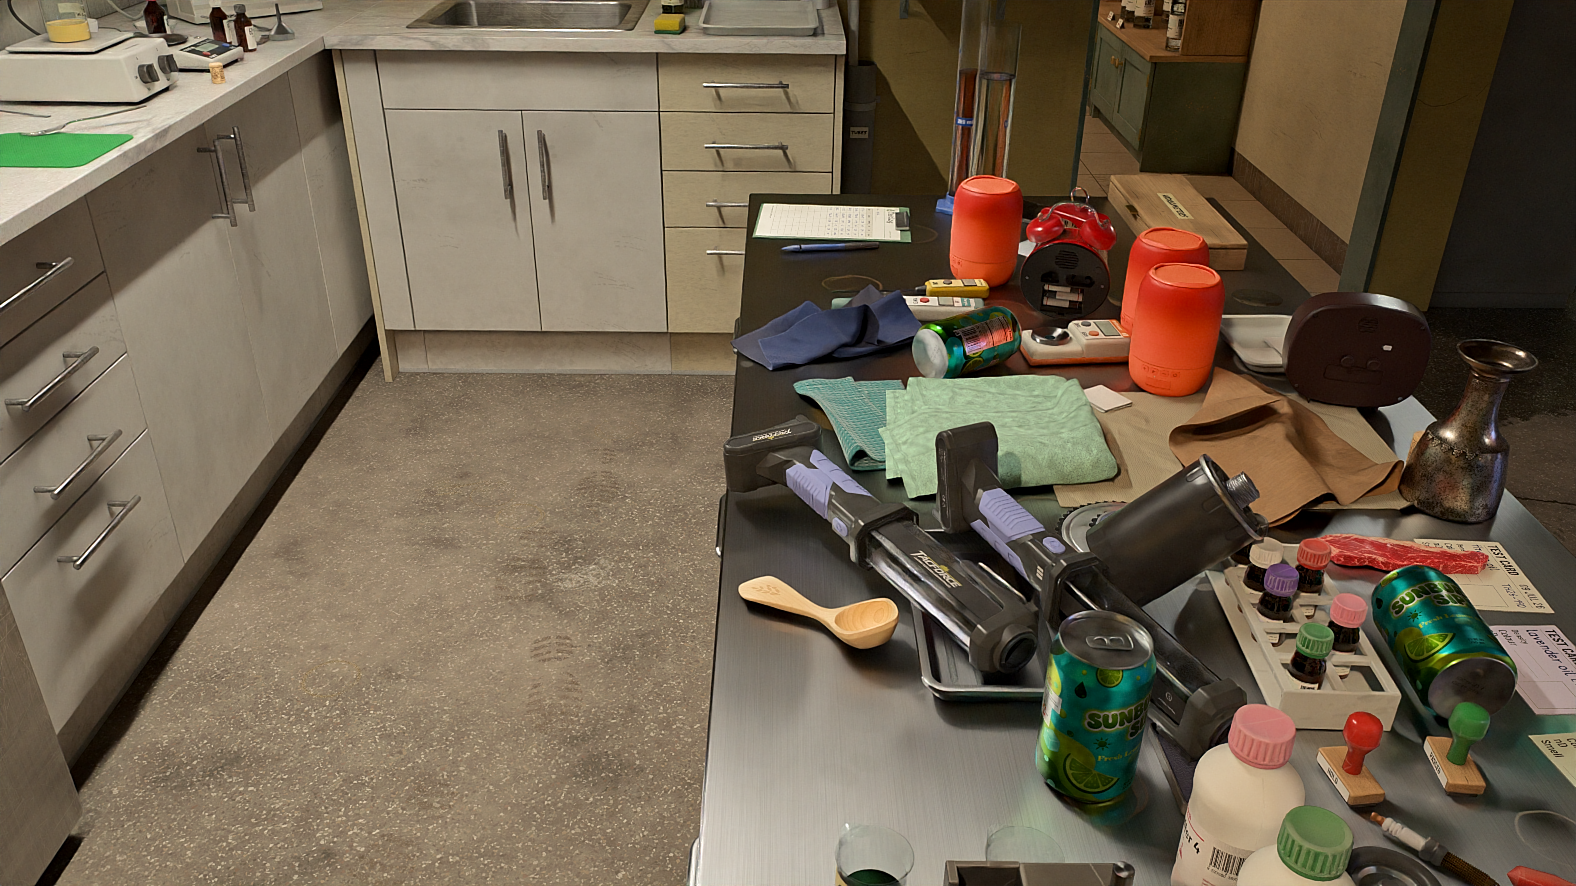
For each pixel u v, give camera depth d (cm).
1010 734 87.5
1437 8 337.5
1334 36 412.8
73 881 181.9
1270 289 163.5
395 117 295.8
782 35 287.8
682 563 256.1
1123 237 181.1
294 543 261.1
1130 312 144.1
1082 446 117.0
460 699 218.2
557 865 185.5
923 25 339.8
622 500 277.8
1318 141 424.4
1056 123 352.9
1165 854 77.9
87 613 195.3
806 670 93.4
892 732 87.5
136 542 210.0
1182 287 128.3
